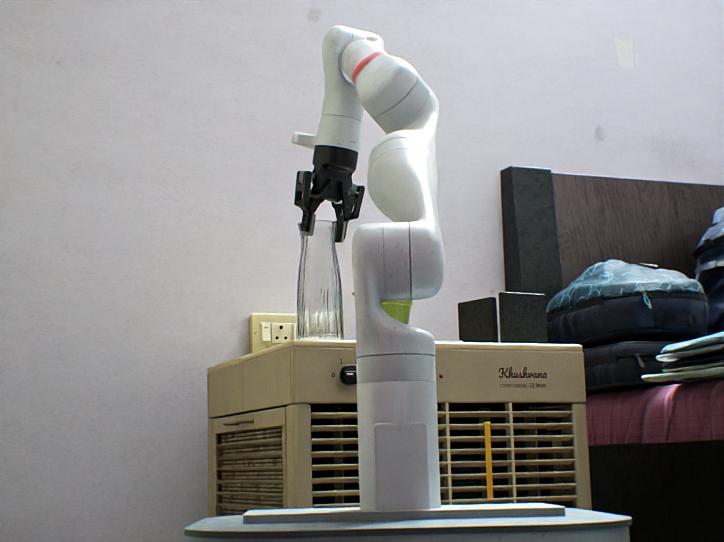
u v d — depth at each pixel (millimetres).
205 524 1332
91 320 2475
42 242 2463
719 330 2695
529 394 2086
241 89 2678
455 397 2032
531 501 2071
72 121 2525
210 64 2660
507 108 2928
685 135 3114
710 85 3170
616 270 2553
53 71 2527
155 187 2569
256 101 2686
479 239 2842
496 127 2908
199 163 2614
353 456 1966
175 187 2586
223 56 2674
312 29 2766
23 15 2522
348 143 2019
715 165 3135
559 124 2976
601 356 2426
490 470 2030
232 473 2263
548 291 2778
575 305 2549
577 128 2994
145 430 2480
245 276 2612
